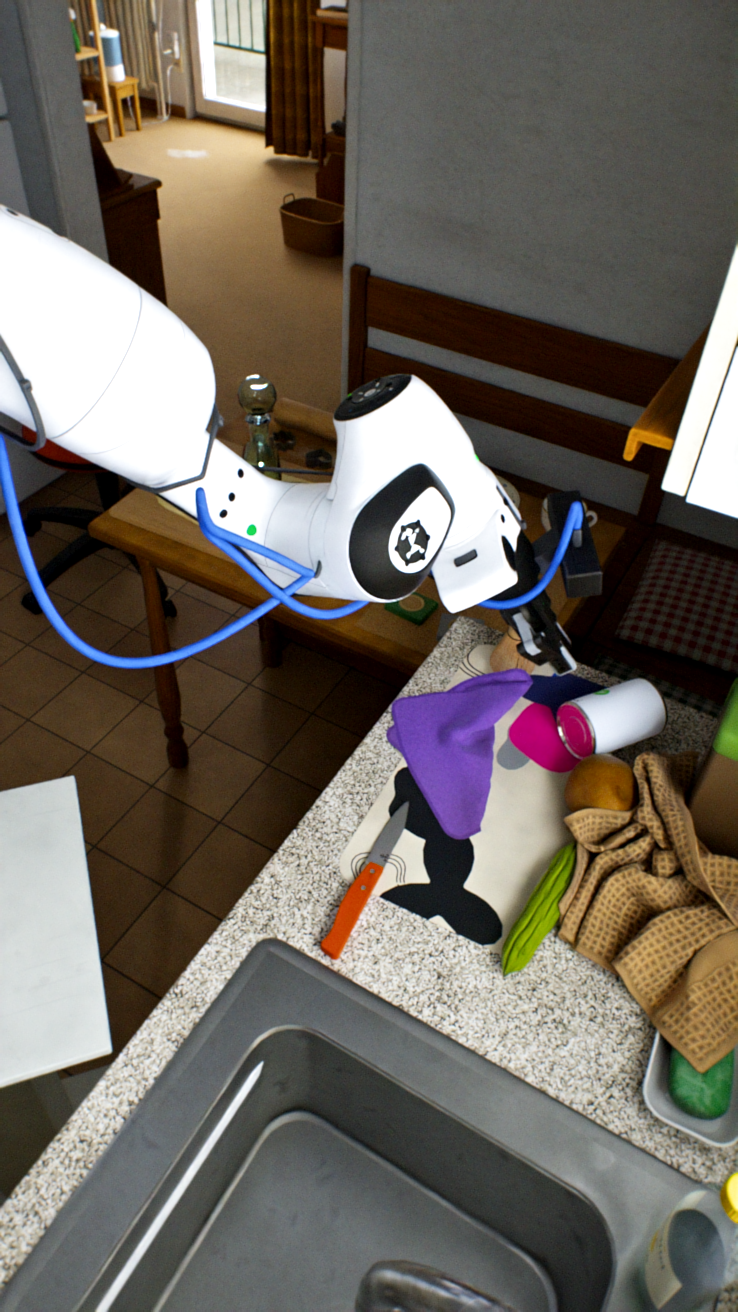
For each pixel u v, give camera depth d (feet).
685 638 6.363
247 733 7.751
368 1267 2.996
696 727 3.981
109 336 1.747
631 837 3.406
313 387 12.010
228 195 16.943
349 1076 3.011
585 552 2.638
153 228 10.115
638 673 6.147
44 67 8.023
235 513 2.459
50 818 3.488
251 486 2.486
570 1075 2.905
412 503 2.304
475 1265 3.013
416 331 7.526
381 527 2.274
